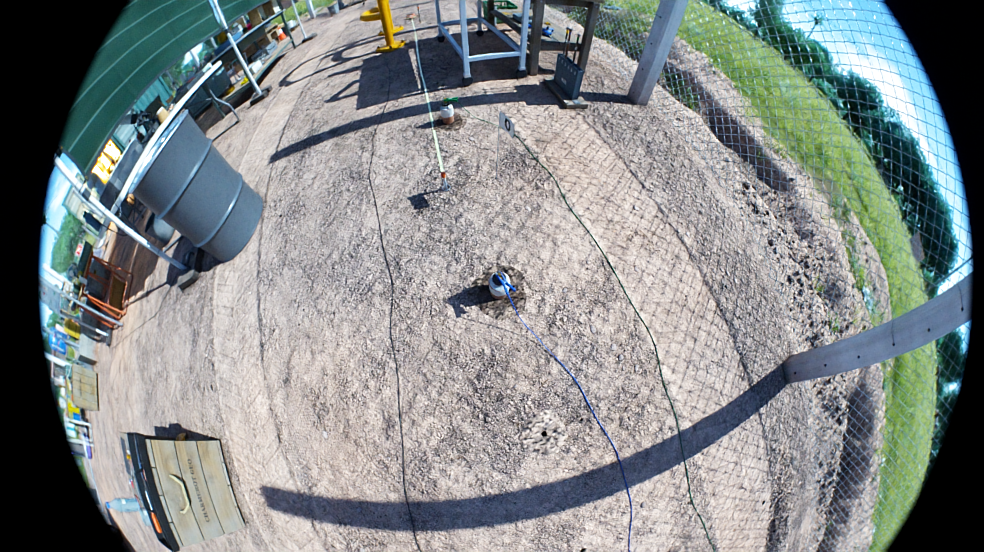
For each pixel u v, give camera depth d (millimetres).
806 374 657
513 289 776
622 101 1448
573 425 764
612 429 759
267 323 844
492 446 738
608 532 608
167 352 697
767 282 980
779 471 599
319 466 658
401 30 2050
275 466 623
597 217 1062
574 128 1285
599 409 786
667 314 912
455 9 2388
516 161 1167
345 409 753
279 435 679
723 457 684
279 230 1014
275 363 786
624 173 1171
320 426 719
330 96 1477
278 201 1084
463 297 920
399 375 812
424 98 1383
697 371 827
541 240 1012
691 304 928
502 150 1194
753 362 829
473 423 765
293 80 1733
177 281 877
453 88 1427
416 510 636
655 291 946
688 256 1011
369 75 1570
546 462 720
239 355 776
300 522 541
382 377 805
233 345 789
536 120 1297
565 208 1073
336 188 1104
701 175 1222
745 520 533
